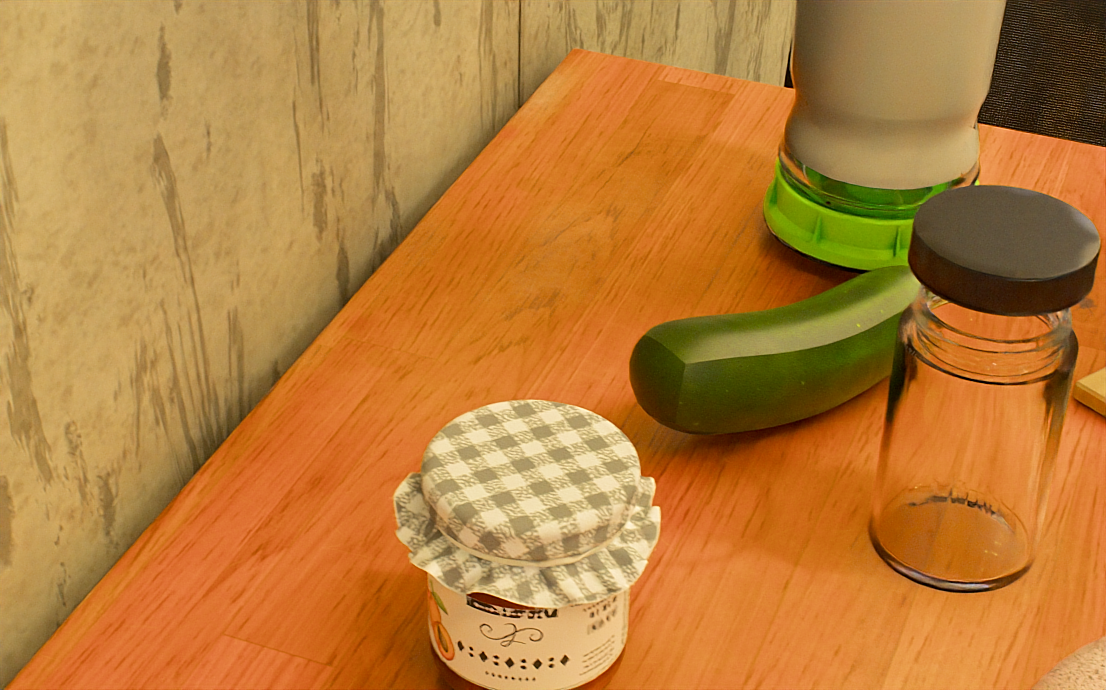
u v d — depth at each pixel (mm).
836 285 866
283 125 776
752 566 708
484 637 616
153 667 659
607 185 935
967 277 627
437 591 625
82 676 655
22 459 649
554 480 605
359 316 837
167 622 677
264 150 765
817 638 677
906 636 679
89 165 647
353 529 720
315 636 673
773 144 972
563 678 625
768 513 733
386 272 867
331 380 798
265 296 795
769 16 1531
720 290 860
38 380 648
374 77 848
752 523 728
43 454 661
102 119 649
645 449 764
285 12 755
